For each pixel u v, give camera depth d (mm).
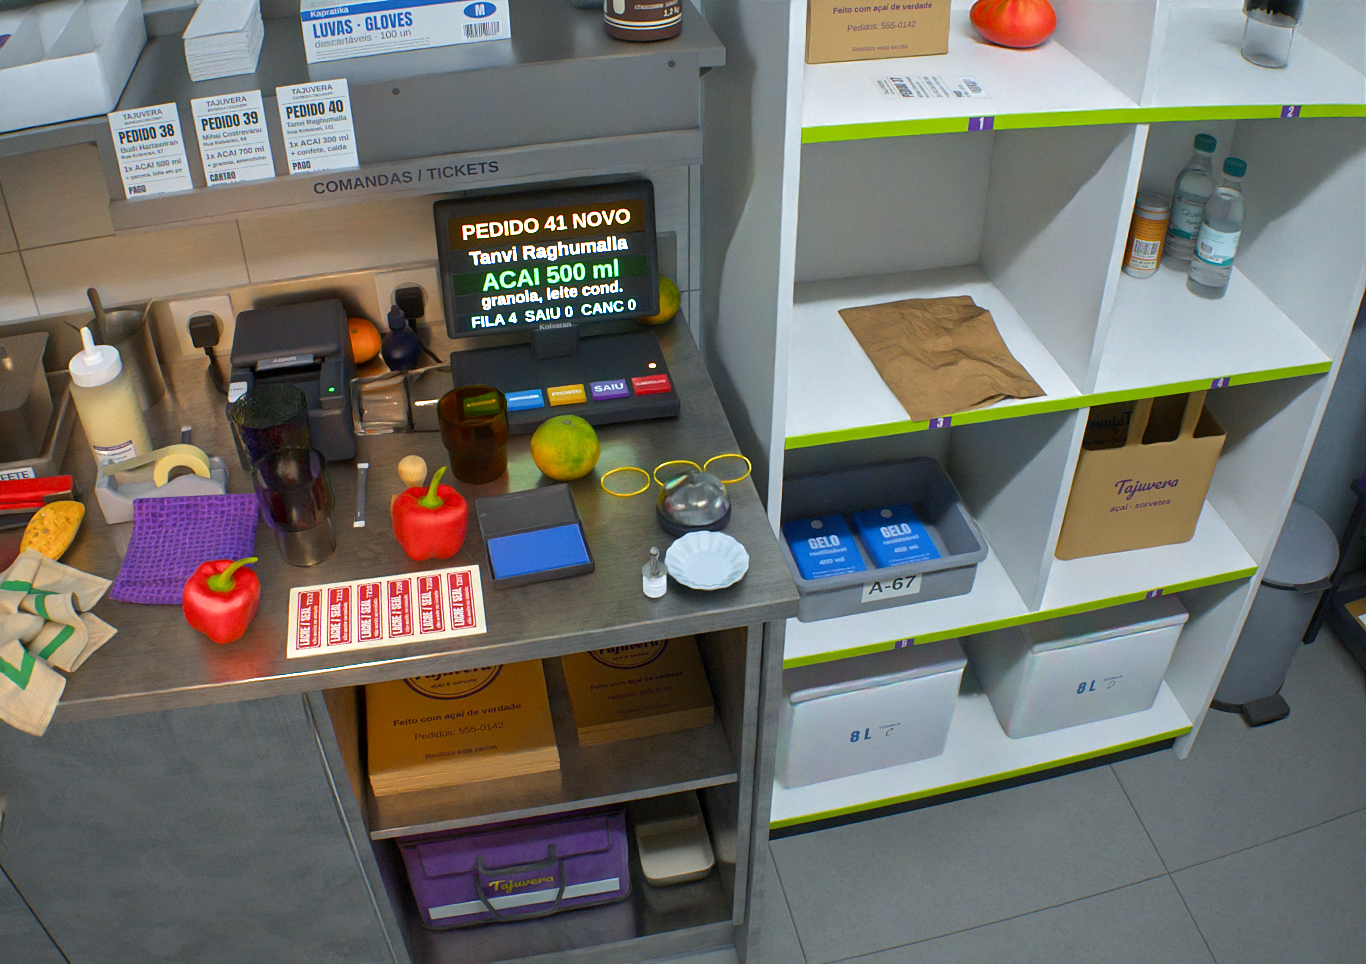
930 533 1940
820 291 1757
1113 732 2113
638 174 1631
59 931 1447
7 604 1215
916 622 1793
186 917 1472
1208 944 1864
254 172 1226
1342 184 1542
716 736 1607
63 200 1465
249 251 1572
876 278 1786
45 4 1291
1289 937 1858
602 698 1610
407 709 1588
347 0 1238
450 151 1266
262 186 1223
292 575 1303
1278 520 1809
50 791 1282
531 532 1337
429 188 1268
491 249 1487
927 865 2022
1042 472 1704
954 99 1311
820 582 1734
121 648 1213
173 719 1251
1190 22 1569
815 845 2060
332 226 1579
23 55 1244
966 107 1293
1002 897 1965
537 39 1291
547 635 1236
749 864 1676
